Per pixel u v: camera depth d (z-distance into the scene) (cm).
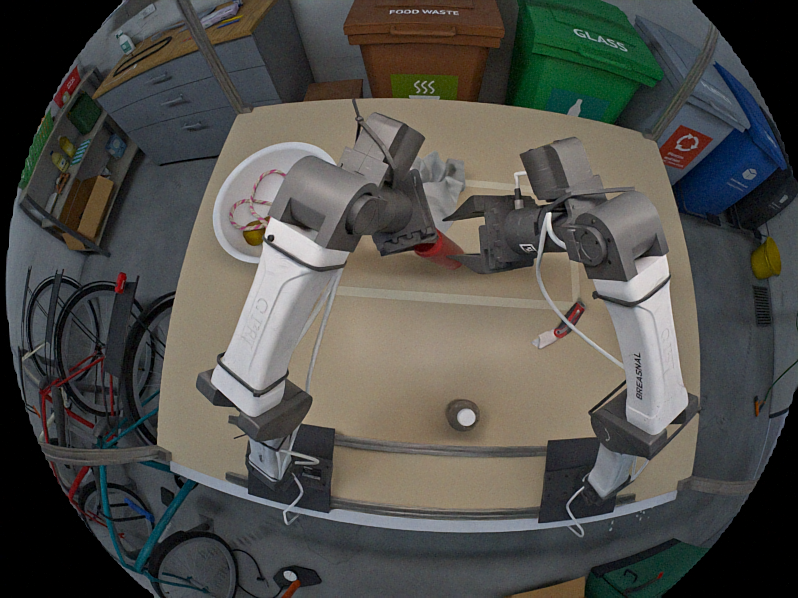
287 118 94.7
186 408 69.5
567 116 91.1
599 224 24.8
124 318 82.2
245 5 107.1
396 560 118.9
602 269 26.9
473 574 114.6
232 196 75.3
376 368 71.5
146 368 144.2
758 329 137.1
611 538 113.4
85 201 162.6
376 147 29.9
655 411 26.3
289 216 27.6
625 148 87.2
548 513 57.4
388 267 78.2
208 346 74.2
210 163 187.5
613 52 75.6
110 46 106.1
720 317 142.9
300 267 26.3
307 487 61.6
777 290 133.0
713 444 120.7
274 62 125.6
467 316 74.0
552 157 28.8
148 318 94.6
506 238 39.8
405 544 121.5
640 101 112.6
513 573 113.1
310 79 170.8
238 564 116.3
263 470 46.9
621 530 114.1
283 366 31.4
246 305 28.0
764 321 137.1
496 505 61.2
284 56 133.3
